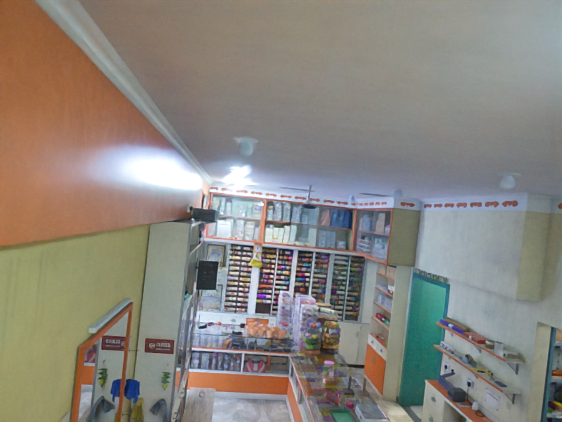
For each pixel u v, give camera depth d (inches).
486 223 162.39
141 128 73.27
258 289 286.46
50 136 38.97
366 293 294.53
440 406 181.12
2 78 30.38
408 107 57.43
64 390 70.65
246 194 274.22
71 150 44.13
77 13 37.84
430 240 206.72
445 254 190.84
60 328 65.99
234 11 35.25
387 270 260.58
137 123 70.16
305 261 294.49
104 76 51.73
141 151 75.10
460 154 86.67
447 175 119.76
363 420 139.01
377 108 59.57
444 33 35.08
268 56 44.46
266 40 40.43
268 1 32.98
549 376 143.46
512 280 144.03
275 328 238.84
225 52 44.65
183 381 160.48
